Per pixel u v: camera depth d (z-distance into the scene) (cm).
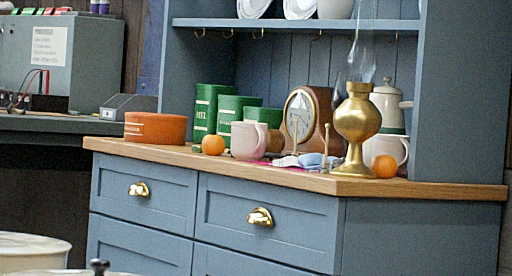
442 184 332.1
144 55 503.8
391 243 328.8
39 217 576.4
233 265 358.6
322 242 327.5
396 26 341.2
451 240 336.9
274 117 407.1
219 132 423.7
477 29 336.6
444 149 334.5
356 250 324.3
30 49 537.6
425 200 332.5
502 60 340.8
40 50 529.6
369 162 357.5
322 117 387.4
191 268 376.9
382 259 327.9
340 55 400.0
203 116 432.6
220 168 360.8
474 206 339.4
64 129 450.8
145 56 503.1
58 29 516.7
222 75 445.7
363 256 325.4
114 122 459.0
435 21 330.7
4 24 560.3
